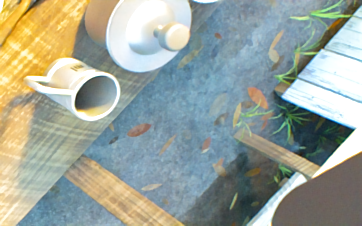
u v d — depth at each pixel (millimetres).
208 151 2098
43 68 616
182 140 2012
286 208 79
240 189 2289
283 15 1934
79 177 685
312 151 2381
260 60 1990
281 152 1962
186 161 2073
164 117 1923
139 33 555
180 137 2001
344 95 1884
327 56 1991
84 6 601
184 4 572
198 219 2264
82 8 601
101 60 643
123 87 674
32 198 697
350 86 1884
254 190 2332
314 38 2057
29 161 668
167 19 559
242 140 2081
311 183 77
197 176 2138
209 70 1909
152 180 2044
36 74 616
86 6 602
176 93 1895
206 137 2058
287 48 2020
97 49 634
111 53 566
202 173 2142
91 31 598
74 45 619
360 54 1914
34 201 700
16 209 694
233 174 2224
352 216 69
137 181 2014
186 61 1844
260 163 2265
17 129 640
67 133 672
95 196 656
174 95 1895
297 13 1959
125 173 1970
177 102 1916
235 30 1871
